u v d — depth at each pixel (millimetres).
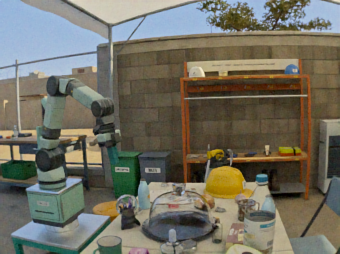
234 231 990
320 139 3501
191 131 4006
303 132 3580
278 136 3758
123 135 4216
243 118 3841
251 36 3721
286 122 3721
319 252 1264
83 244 1251
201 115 3957
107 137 1113
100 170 4339
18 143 3751
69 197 1362
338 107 3539
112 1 3174
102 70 4202
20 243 1262
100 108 1097
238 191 1513
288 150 3373
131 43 4077
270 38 3667
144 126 4138
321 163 3442
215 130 3935
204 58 3883
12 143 3777
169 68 3995
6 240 2399
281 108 3719
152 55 4030
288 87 3581
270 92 3735
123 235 1102
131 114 4165
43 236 1282
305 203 3171
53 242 1226
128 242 1039
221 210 1309
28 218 3027
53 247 1217
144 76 4079
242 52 3773
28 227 1376
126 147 4221
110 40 3986
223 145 3928
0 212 3137
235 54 3791
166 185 1782
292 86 3568
